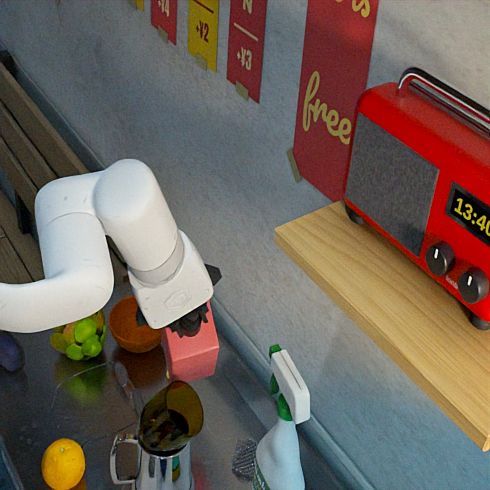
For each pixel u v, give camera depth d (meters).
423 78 0.700
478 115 0.657
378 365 0.977
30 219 2.280
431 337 0.679
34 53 1.863
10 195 2.419
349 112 0.899
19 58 1.980
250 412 1.267
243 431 1.234
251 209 1.154
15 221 2.327
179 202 1.365
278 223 1.098
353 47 0.865
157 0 1.243
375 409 1.006
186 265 0.888
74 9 1.567
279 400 0.981
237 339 1.297
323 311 1.054
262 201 1.121
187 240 0.898
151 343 1.303
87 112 1.651
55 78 1.776
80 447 1.119
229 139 1.158
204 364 1.103
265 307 1.192
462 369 0.651
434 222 0.692
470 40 0.724
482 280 0.649
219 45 1.115
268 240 1.133
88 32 1.534
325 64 0.915
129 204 0.758
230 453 1.197
